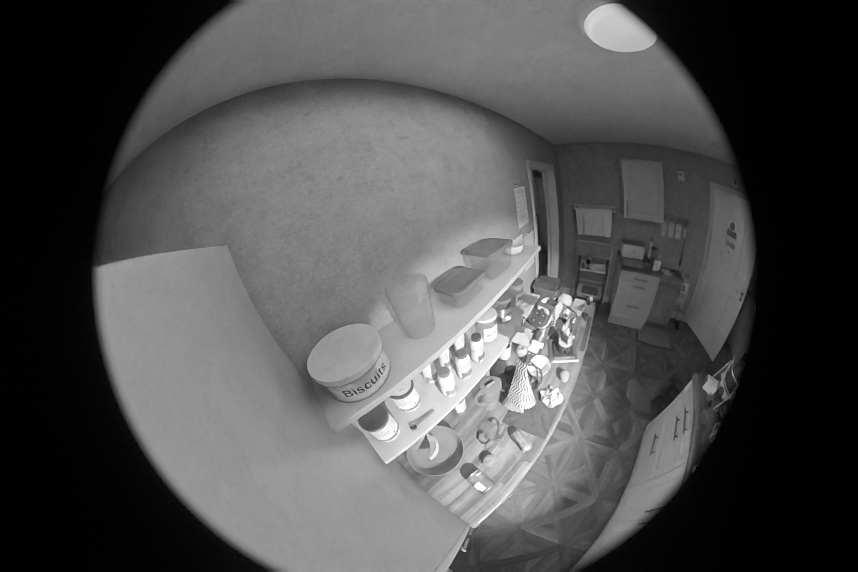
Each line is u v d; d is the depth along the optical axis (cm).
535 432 59.9
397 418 55.1
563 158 186.5
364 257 51.8
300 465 12.1
